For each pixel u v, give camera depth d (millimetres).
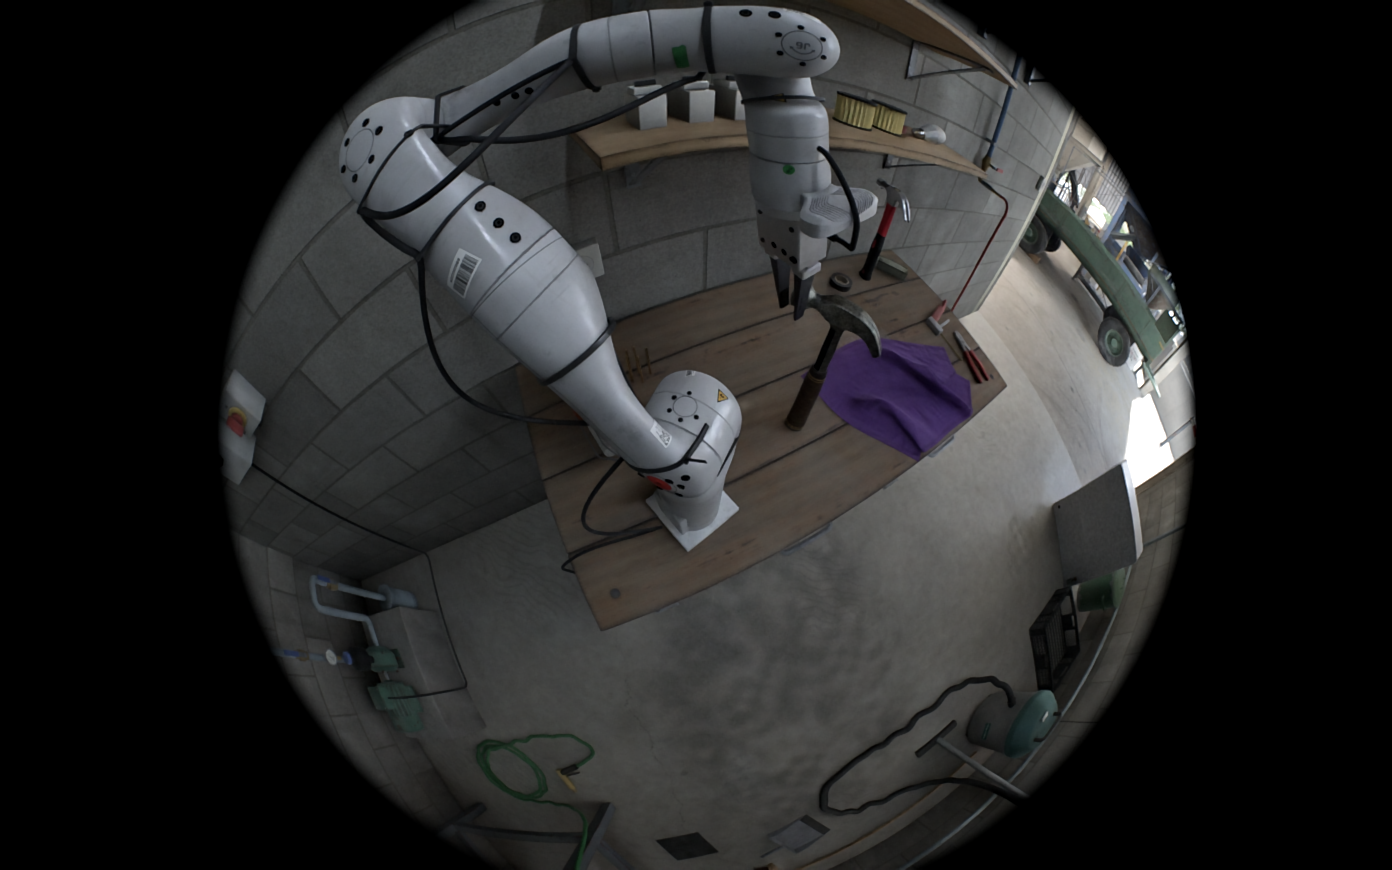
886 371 774
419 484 911
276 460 369
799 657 1192
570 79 130
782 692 1123
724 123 343
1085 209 3844
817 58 117
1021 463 1555
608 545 603
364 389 527
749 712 1084
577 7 160
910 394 748
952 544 1374
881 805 733
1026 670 969
